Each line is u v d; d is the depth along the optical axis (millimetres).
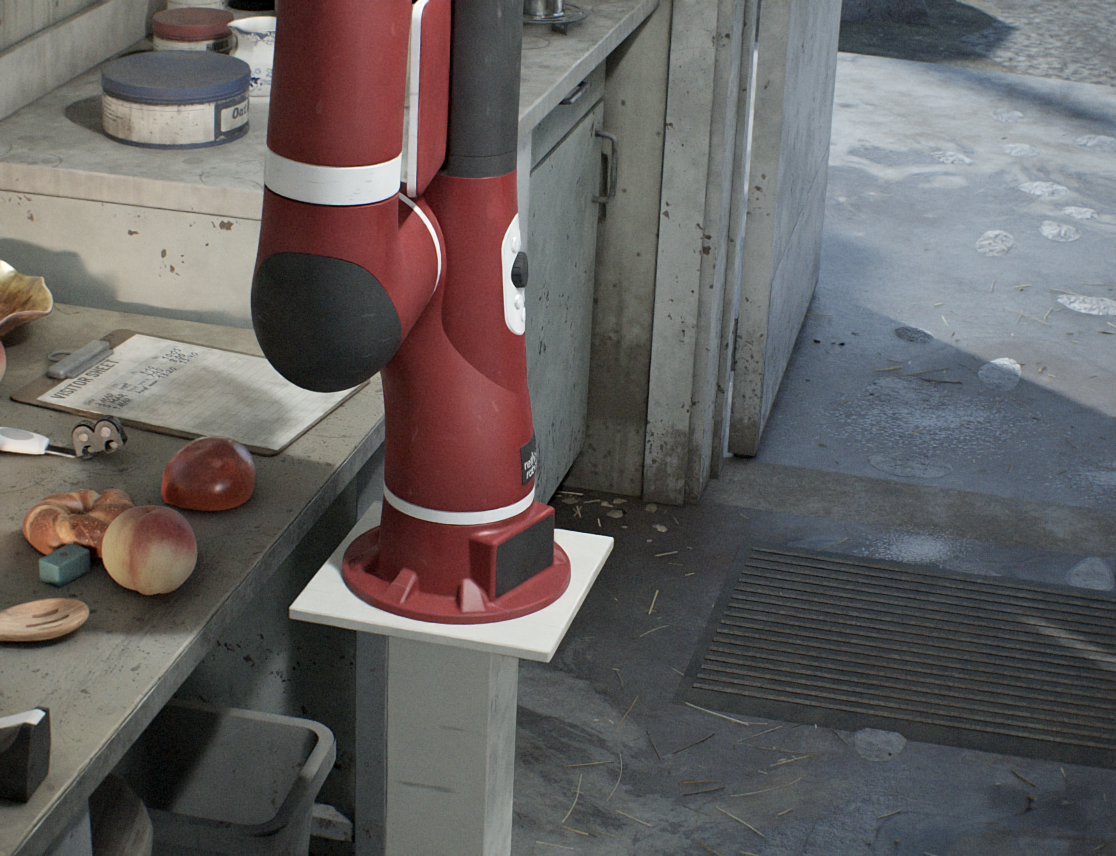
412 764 2217
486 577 2099
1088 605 3746
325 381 1883
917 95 6646
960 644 3612
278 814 2497
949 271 5245
